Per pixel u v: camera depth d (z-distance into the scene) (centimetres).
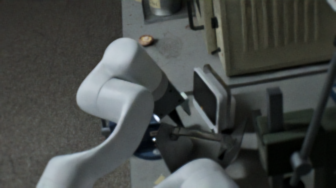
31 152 287.0
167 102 110.4
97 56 362.5
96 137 290.0
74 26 404.9
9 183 268.2
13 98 334.3
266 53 159.1
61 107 318.6
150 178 132.9
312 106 146.5
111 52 98.5
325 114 101.1
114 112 92.3
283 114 97.9
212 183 84.3
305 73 160.8
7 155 287.6
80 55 367.0
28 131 303.2
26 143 294.2
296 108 146.9
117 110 91.8
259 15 152.9
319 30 156.2
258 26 154.6
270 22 154.1
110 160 89.4
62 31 400.9
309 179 123.9
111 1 432.0
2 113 322.1
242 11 151.7
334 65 86.3
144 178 133.2
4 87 346.7
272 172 100.8
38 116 314.2
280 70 163.5
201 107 148.4
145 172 135.0
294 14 153.1
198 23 196.3
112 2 430.2
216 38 175.5
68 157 89.8
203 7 165.4
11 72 361.5
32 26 415.7
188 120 150.1
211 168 87.7
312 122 92.3
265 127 100.9
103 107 93.6
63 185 88.2
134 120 90.4
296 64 161.5
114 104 92.1
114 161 89.9
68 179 88.6
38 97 331.2
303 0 151.2
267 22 153.8
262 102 151.7
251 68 161.3
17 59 375.4
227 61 159.8
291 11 152.7
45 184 89.0
